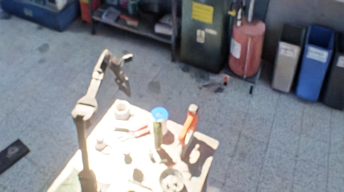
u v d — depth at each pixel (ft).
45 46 14.634
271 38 13.840
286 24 13.091
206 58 13.479
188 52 13.732
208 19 12.676
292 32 13.123
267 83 13.296
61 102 12.132
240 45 12.086
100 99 12.314
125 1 15.382
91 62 13.912
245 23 12.051
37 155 10.394
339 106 12.216
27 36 15.154
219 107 12.213
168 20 14.564
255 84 13.227
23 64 13.666
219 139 11.106
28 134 10.994
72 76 13.215
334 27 12.574
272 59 14.228
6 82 12.828
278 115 12.013
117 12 15.275
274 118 11.897
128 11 15.269
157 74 13.480
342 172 10.305
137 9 15.286
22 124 11.302
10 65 13.591
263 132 11.396
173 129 7.143
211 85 13.095
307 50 11.791
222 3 12.150
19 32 15.370
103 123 7.202
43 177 9.828
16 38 15.009
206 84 13.129
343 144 11.125
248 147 10.900
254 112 12.084
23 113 11.673
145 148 6.747
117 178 6.215
